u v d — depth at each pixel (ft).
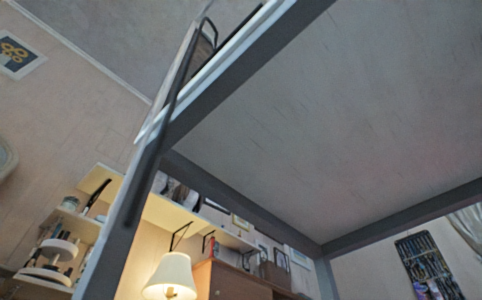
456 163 2.038
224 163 1.982
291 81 1.545
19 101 4.612
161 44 6.264
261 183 2.144
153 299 4.447
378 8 1.294
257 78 1.527
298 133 1.806
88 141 5.223
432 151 1.947
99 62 6.520
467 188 2.165
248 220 2.266
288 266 7.966
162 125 0.659
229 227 7.007
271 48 1.284
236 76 1.377
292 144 1.871
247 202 2.216
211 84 1.404
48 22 5.881
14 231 3.599
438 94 1.626
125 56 6.436
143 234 5.024
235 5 5.745
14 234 3.581
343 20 1.327
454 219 7.692
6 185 3.812
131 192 1.420
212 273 4.785
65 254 3.531
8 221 3.608
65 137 4.896
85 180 4.412
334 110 1.687
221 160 1.960
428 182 2.182
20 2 5.605
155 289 4.502
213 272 4.848
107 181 4.424
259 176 2.087
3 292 3.094
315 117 1.720
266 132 1.794
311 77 1.531
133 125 6.382
